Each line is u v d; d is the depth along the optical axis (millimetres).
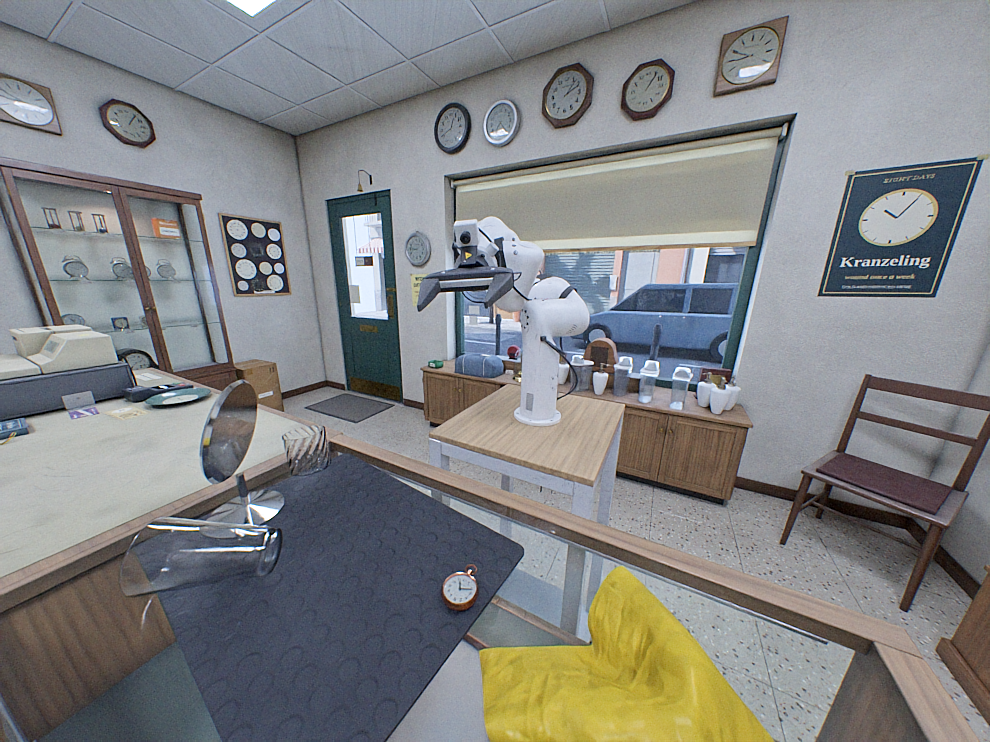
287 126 3180
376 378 3690
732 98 1742
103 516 554
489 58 2185
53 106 2078
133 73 2375
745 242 1938
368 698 312
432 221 2827
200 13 1831
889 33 1449
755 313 1905
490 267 522
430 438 793
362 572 447
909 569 1547
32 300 2134
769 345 1908
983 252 1463
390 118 2793
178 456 743
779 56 1601
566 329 797
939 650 1185
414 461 732
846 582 1477
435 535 513
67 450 764
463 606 391
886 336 1670
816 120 1615
